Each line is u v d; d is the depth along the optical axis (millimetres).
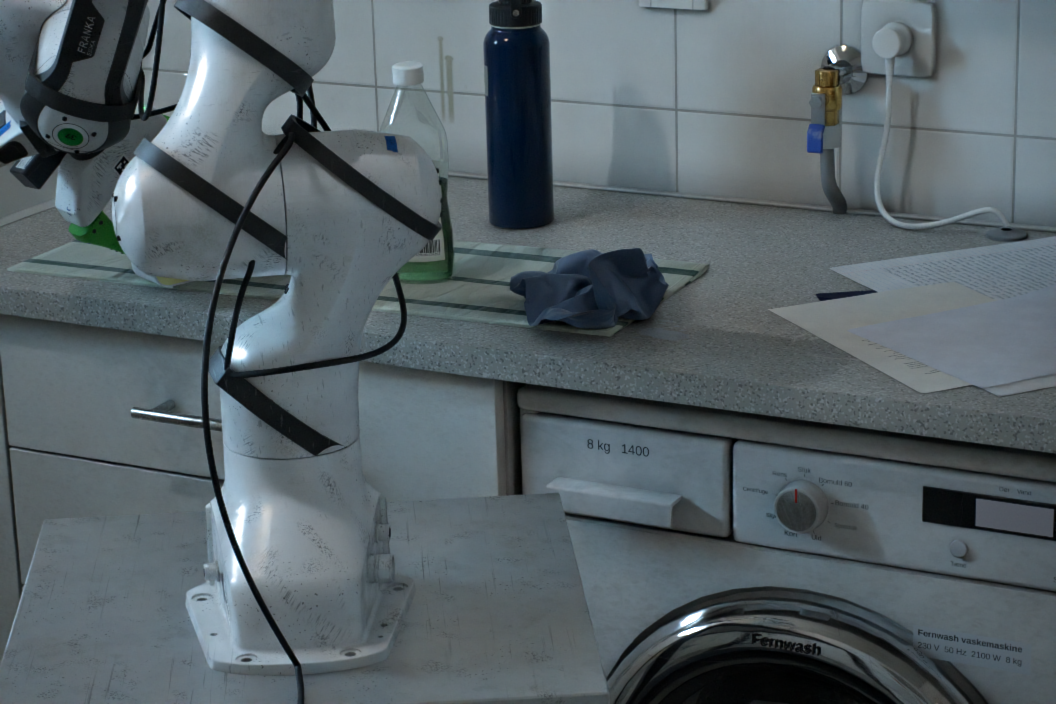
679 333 2446
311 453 2026
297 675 1947
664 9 2923
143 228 1958
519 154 2817
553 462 2463
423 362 2457
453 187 3045
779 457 2349
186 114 1974
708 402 2326
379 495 2099
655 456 2409
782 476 2353
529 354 2400
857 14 2818
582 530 2474
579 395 2437
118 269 2717
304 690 1944
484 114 3070
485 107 2833
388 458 2531
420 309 2540
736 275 2640
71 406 2701
